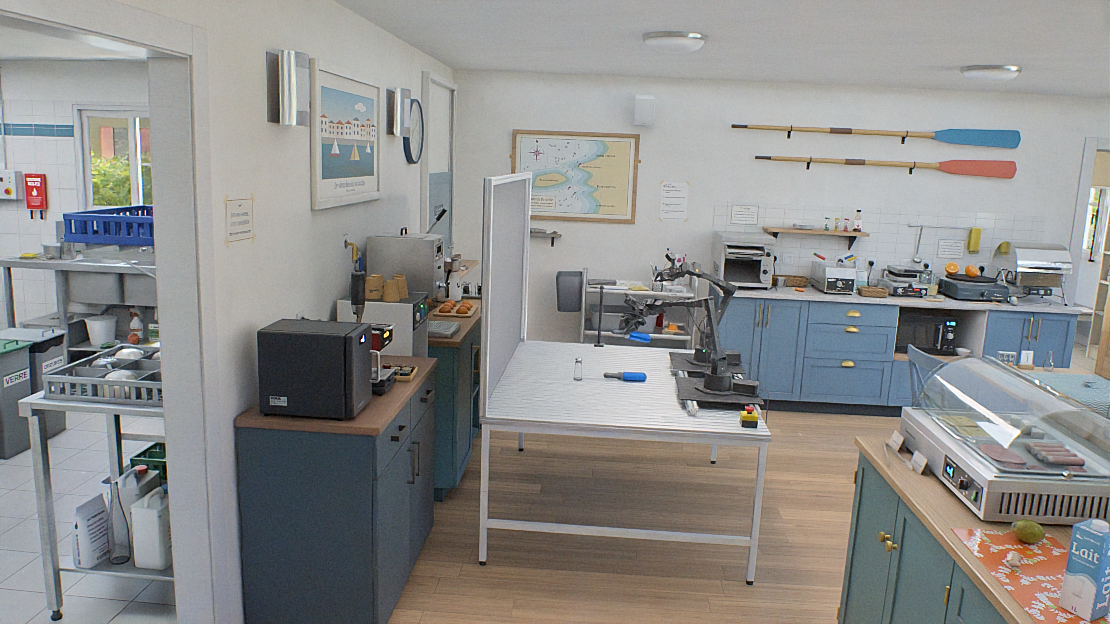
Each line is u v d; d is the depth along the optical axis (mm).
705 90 6191
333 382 2690
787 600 3387
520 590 3390
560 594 3372
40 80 6496
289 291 3179
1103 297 8113
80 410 2806
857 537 2770
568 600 3328
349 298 3703
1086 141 6066
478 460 4820
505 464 4775
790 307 5828
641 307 4014
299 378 2695
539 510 4172
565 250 6485
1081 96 5996
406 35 4490
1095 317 8155
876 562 2572
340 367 2679
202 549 2591
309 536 2772
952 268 6081
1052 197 6170
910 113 6125
